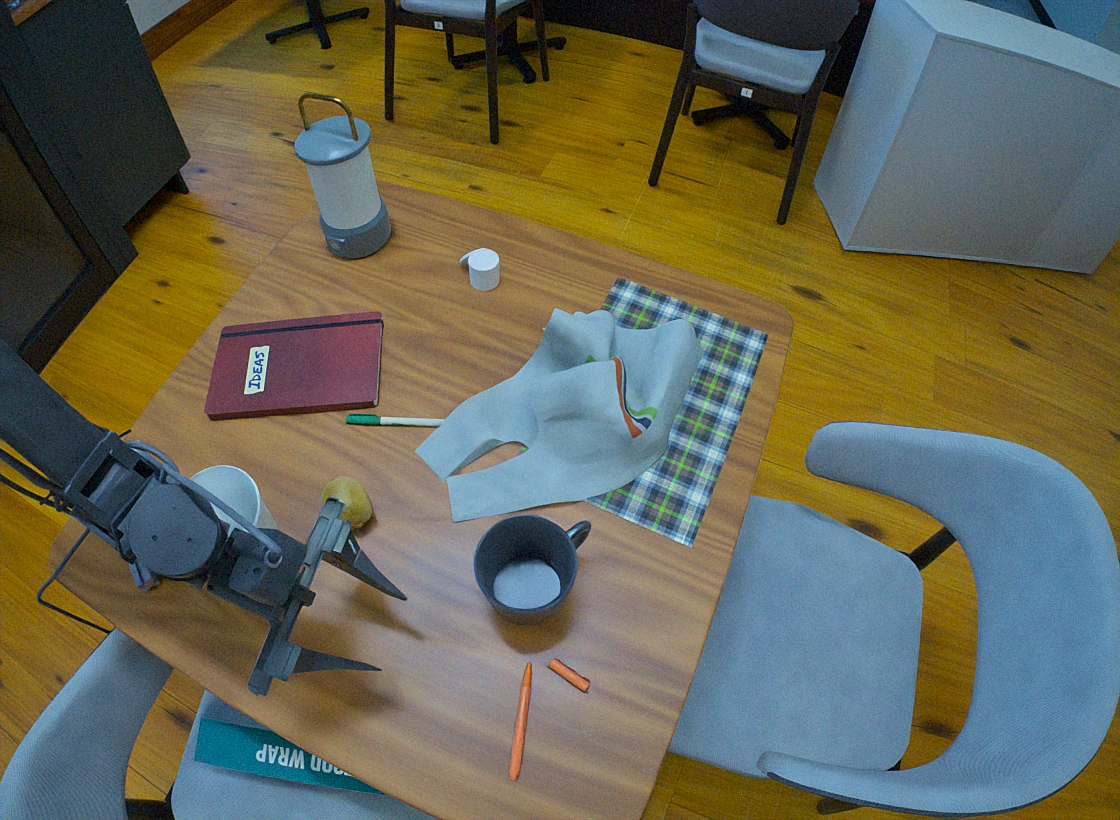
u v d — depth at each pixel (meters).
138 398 1.573
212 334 0.760
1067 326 1.805
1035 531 0.686
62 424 0.382
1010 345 1.746
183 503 0.387
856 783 0.559
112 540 0.413
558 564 0.593
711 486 0.668
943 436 0.748
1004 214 1.734
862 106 1.680
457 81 2.345
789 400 1.615
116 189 1.700
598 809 0.507
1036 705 0.583
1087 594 0.582
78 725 0.560
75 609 1.271
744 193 2.030
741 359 0.754
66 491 0.383
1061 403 1.640
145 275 1.805
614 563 0.626
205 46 2.593
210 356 0.742
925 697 1.228
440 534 0.637
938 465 0.765
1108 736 1.139
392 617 0.592
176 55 2.566
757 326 0.783
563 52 2.480
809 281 1.834
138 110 1.654
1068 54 1.344
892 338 1.735
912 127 1.501
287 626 0.467
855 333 1.738
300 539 0.628
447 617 0.594
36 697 1.153
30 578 1.298
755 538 0.940
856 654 0.848
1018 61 1.286
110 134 1.591
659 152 1.920
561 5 2.546
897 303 1.807
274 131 2.182
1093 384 1.684
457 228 0.857
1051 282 1.909
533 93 2.302
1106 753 1.117
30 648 1.210
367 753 0.526
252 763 0.702
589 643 0.585
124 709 0.624
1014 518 0.716
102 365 1.627
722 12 1.480
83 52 1.367
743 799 1.133
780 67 1.656
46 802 0.490
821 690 0.822
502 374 0.736
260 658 0.452
